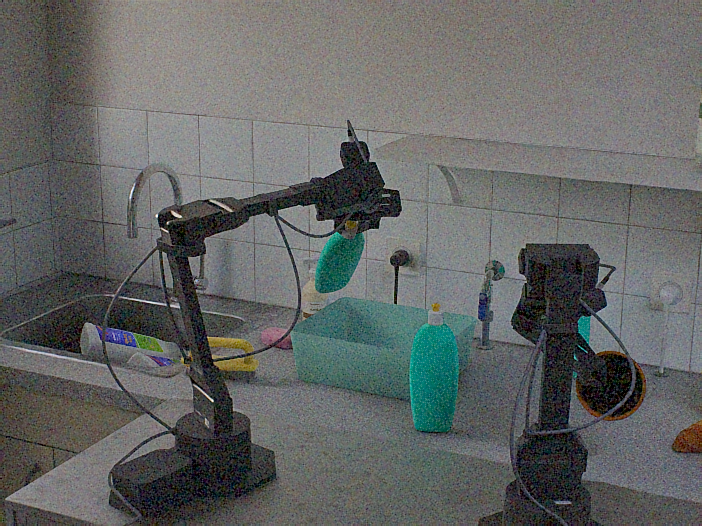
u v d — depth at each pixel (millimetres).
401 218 2765
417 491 1962
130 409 2446
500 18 2554
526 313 1947
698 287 2506
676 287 2517
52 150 3158
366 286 2849
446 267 2746
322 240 2870
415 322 2620
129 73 2999
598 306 2019
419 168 2715
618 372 2084
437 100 2661
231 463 1972
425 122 2687
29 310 2929
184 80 2934
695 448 2171
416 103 2685
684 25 2395
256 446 2102
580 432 2260
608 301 2599
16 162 3040
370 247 2819
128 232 2776
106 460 2065
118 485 1897
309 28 2754
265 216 2923
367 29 2692
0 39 2933
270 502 1922
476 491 1964
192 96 2936
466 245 2711
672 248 2510
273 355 2642
